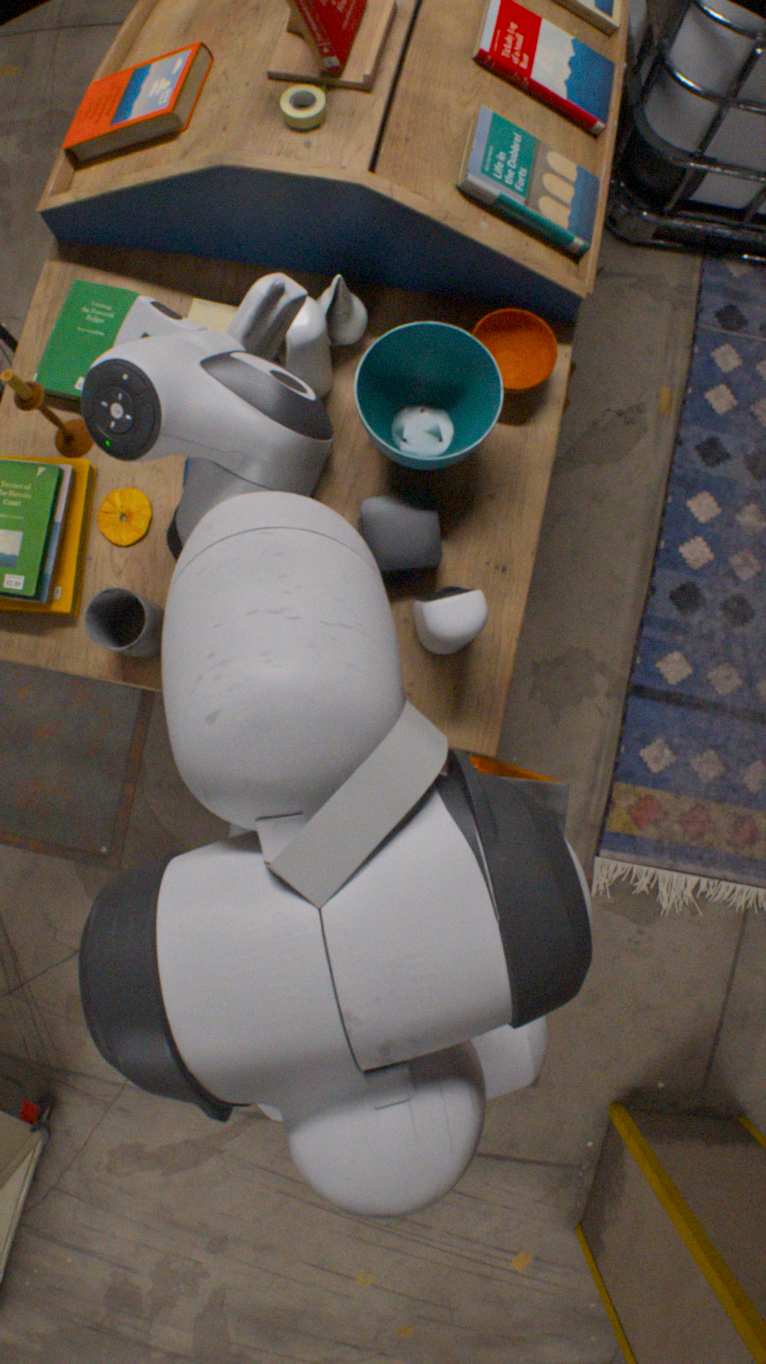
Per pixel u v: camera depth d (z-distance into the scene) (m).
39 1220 1.663
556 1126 1.698
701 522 1.754
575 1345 1.674
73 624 0.904
